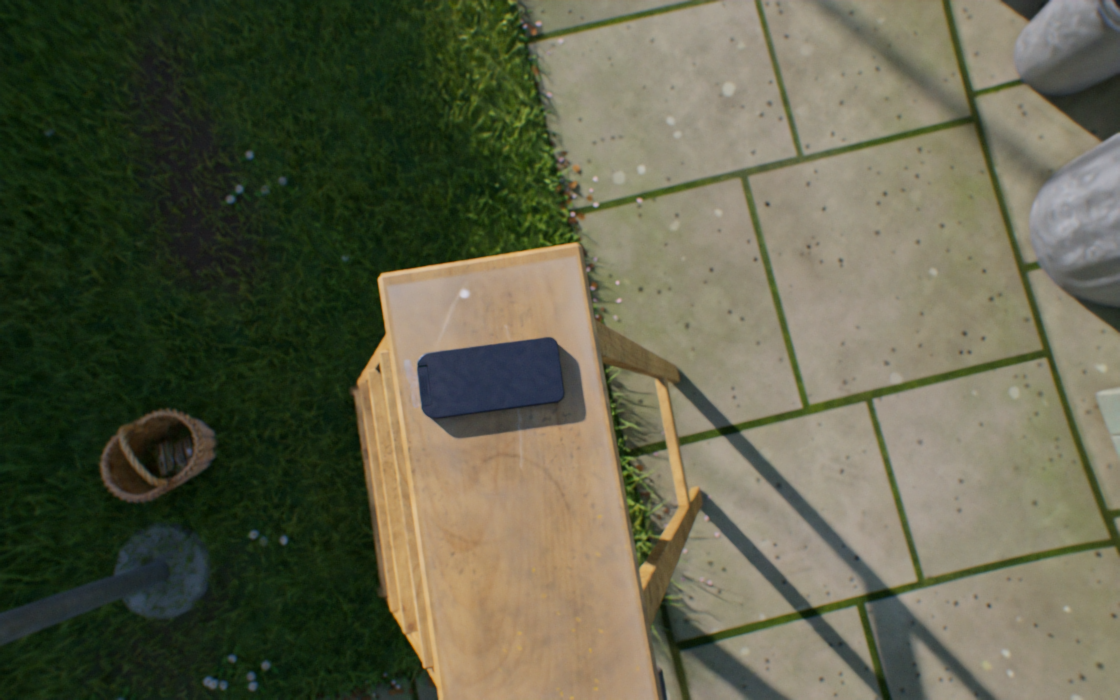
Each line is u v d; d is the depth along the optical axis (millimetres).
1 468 1617
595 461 552
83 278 1660
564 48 1735
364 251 1679
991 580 1638
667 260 1692
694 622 1615
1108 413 1613
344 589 1607
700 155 1717
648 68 1735
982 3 1766
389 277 562
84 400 1634
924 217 1714
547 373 547
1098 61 1599
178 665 1581
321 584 1607
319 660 1559
